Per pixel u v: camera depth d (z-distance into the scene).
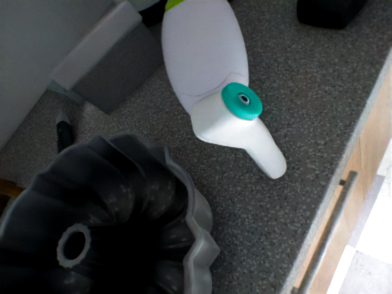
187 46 0.284
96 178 0.396
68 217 0.400
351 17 0.366
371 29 0.354
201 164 0.375
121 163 0.377
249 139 0.234
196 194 0.265
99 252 0.277
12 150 0.600
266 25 0.436
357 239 1.044
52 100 0.620
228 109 0.207
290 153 0.328
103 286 0.347
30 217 0.368
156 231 0.337
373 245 1.016
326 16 0.367
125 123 0.479
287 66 0.385
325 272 0.738
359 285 0.983
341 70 0.347
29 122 0.621
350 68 0.343
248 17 0.462
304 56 0.380
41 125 0.594
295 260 0.279
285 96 0.365
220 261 0.309
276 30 0.423
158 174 0.374
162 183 0.375
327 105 0.335
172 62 0.295
